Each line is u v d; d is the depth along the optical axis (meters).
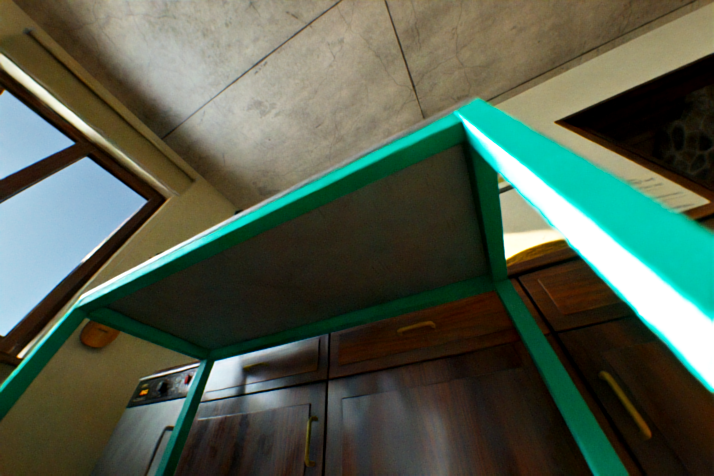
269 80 1.958
